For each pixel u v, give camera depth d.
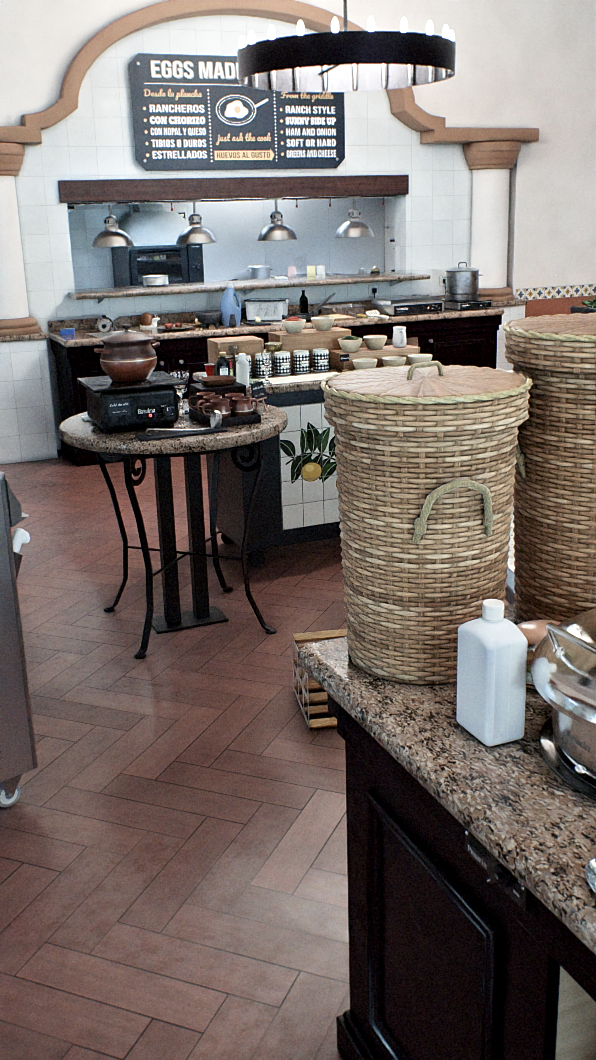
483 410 1.580
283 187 8.035
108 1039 2.208
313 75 6.689
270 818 2.998
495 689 1.498
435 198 8.596
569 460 1.759
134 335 3.933
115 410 3.892
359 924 2.003
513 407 1.619
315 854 2.823
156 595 4.795
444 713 1.637
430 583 1.672
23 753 3.057
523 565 1.906
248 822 2.981
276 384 4.850
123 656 4.138
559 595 1.847
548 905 1.229
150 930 2.542
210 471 5.374
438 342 8.237
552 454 1.781
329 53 5.507
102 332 7.199
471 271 8.310
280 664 4.021
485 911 1.521
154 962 2.432
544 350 1.725
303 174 8.104
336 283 8.135
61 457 7.650
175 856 2.833
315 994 2.317
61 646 4.253
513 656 1.495
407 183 8.430
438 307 8.121
